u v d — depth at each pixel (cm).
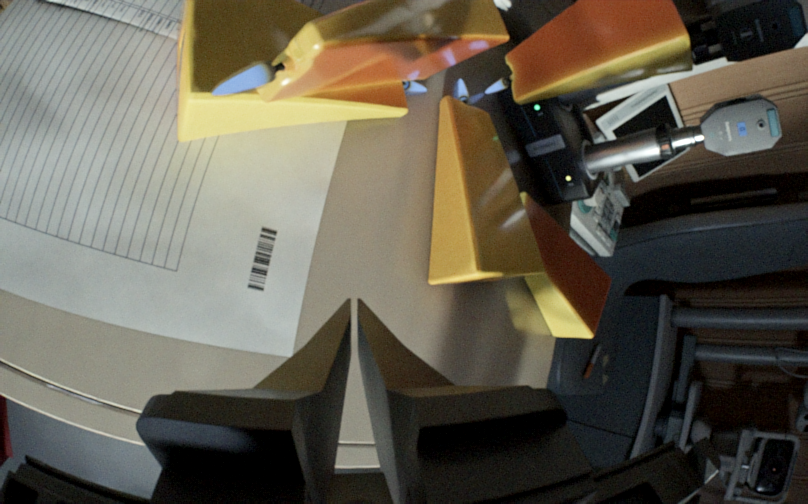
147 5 12.8
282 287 17.3
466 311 25.4
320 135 19.2
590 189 29.8
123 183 12.7
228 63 11.8
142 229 13.2
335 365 8.1
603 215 59.7
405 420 5.5
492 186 23.1
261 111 14.5
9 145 8.6
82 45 10.7
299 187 18.3
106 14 11.3
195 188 14.9
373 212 21.2
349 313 10.7
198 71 10.8
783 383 84.3
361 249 20.5
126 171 12.7
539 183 33.2
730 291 123.0
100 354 11.4
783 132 42.9
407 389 6.7
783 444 57.5
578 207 54.7
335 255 19.4
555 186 31.5
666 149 22.9
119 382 11.8
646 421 96.3
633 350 115.0
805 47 24.7
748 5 11.5
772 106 14.4
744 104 16.2
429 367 7.8
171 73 14.0
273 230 17.3
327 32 9.7
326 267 19.0
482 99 28.7
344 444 19.0
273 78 10.7
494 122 29.4
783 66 31.1
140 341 12.7
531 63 24.1
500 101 29.9
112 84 12.1
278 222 17.5
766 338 99.4
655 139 23.5
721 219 56.4
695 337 109.5
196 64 10.7
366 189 21.0
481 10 16.2
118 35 12.0
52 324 10.0
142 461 43.2
